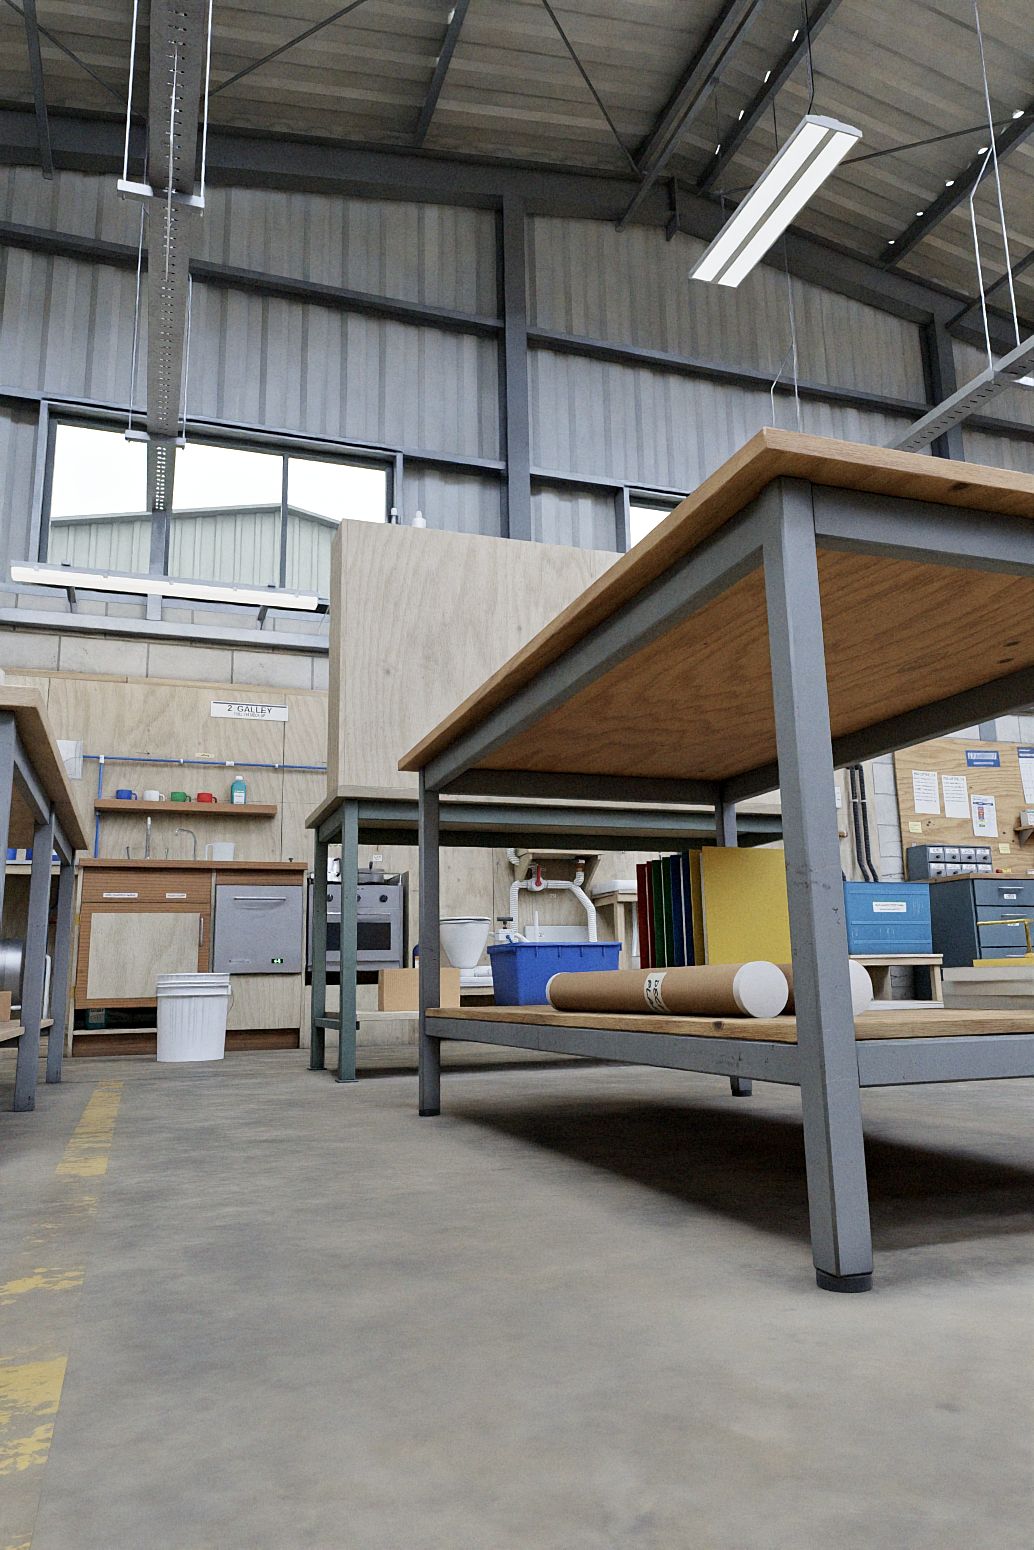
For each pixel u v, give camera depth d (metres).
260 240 6.800
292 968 5.171
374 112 7.009
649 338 7.664
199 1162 1.723
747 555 1.139
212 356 6.537
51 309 6.230
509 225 7.215
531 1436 0.644
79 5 5.948
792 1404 0.684
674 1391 0.710
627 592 1.397
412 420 6.912
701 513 1.167
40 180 6.390
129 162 6.444
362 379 6.831
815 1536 0.521
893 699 1.957
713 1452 0.617
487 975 5.764
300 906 5.242
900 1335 0.813
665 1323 0.854
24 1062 2.574
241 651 6.026
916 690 1.899
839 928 0.997
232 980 5.090
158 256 3.924
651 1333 0.830
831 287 8.290
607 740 2.236
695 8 6.628
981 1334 0.811
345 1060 3.192
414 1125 2.136
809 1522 0.535
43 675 5.598
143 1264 1.076
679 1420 0.663
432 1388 0.725
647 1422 0.661
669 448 7.540
